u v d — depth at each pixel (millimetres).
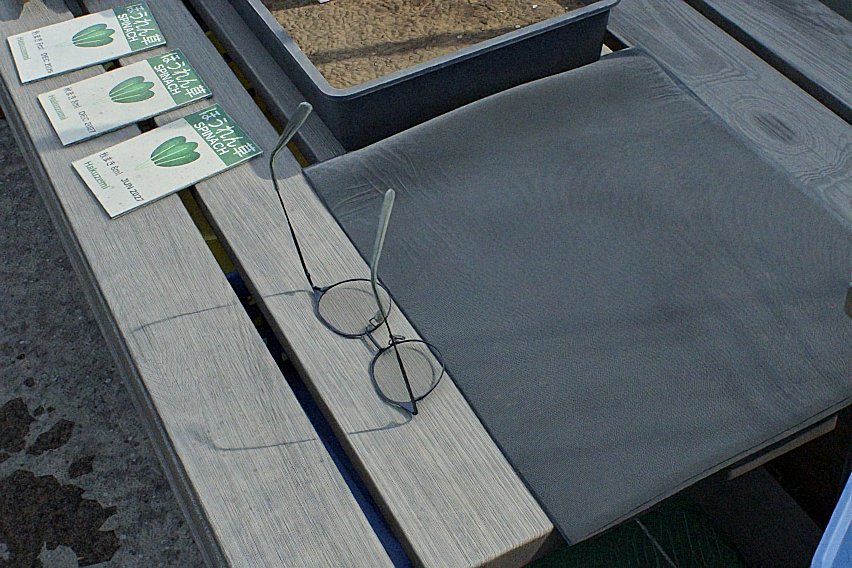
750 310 725
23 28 1021
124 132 904
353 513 643
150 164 867
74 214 839
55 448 1634
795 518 1236
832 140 837
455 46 884
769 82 891
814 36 929
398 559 1060
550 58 885
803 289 735
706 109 868
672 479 641
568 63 898
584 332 722
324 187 833
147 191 846
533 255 773
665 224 785
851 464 1315
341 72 869
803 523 1231
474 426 679
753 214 786
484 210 808
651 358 704
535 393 691
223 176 857
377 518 1066
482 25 904
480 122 859
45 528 1540
